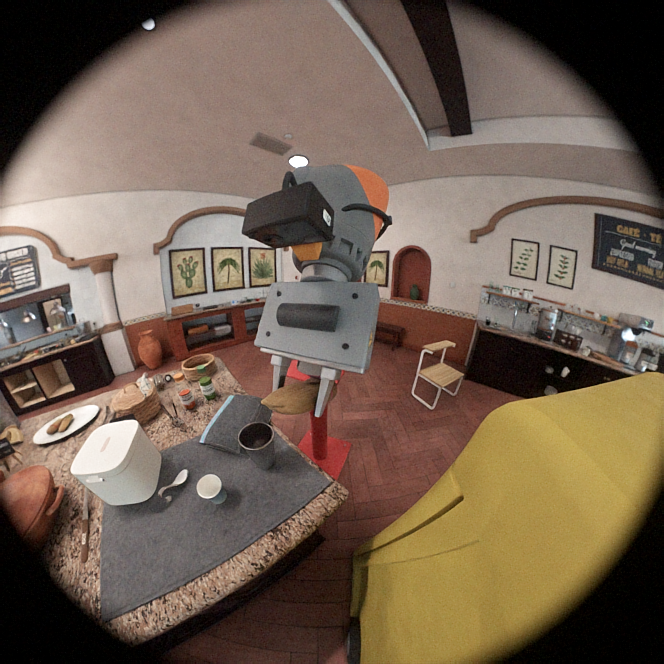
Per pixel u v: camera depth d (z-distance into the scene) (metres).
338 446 1.382
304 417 1.744
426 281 3.106
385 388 2.238
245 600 0.238
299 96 0.779
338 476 1.109
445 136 1.183
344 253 0.170
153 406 0.466
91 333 1.396
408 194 2.560
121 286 1.844
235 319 3.509
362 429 1.584
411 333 3.418
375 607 0.167
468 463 0.128
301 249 0.156
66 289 1.005
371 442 1.423
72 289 1.109
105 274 1.512
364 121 1.138
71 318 2.141
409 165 1.920
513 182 1.219
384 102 0.808
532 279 1.551
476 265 2.195
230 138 1.232
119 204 1.303
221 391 0.686
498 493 0.075
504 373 1.782
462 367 2.674
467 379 2.292
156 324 2.559
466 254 2.259
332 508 0.291
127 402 0.375
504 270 1.871
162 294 2.528
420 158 1.669
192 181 1.931
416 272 3.198
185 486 0.269
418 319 3.239
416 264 3.147
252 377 2.443
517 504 0.053
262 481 0.338
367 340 0.155
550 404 0.072
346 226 0.163
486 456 0.106
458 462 0.146
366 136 1.412
